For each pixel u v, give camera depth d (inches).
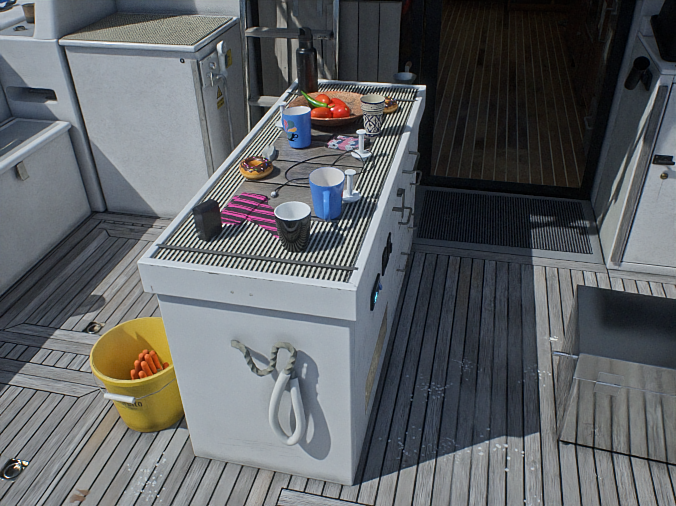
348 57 114.76
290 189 66.84
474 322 90.68
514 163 133.56
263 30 100.86
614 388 65.42
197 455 71.86
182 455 72.26
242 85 117.09
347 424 62.58
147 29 104.63
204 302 57.65
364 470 70.01
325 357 57.97
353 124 81.42
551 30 221.08
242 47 103.18
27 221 102.57
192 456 72.11
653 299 71.18
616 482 68.02
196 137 106.13
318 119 77.26
